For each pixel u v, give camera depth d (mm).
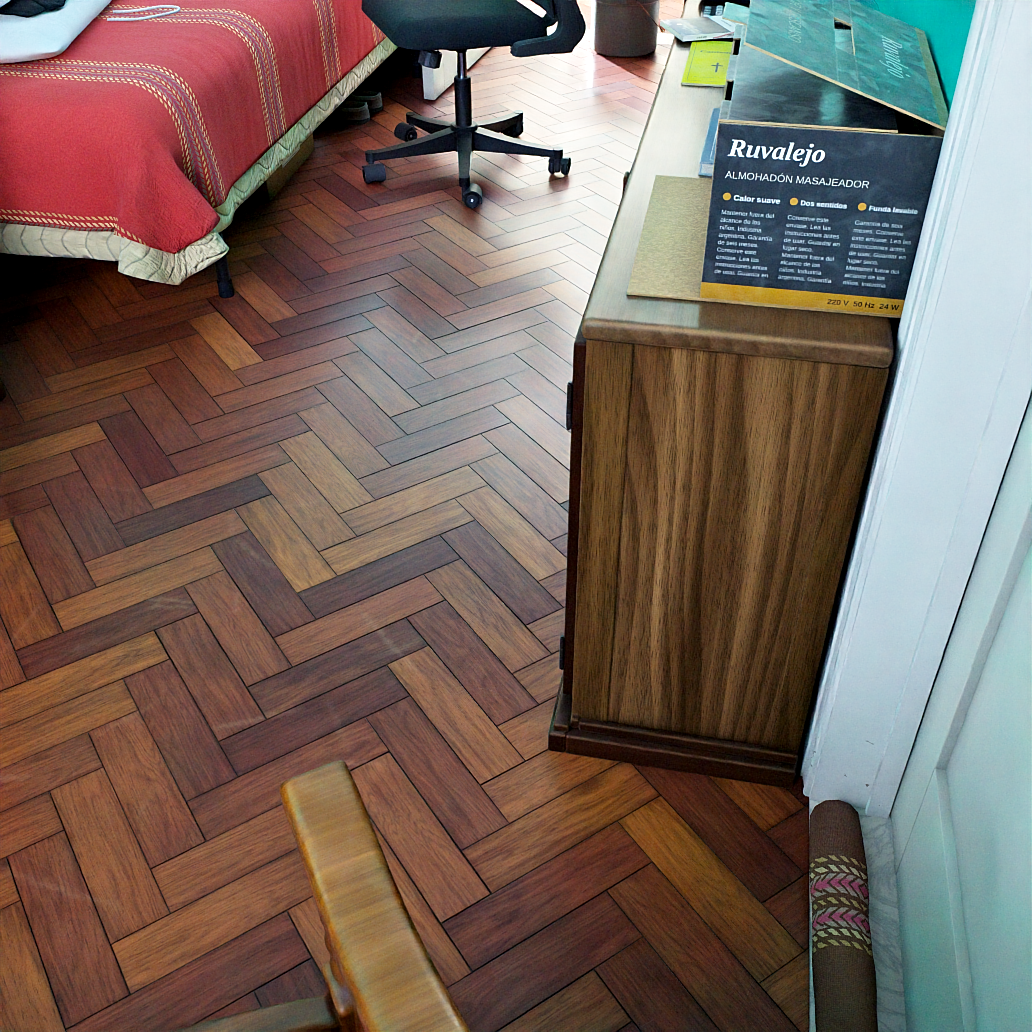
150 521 2038
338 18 3176
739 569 1366
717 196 1144
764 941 1380
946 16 1218
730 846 1487
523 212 3111
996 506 1173
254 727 1653
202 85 2460
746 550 1346
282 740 1634
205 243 2409
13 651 1779
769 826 1512
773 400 1210
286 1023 874
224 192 2551
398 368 2456
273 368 2459
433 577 1913
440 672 1739
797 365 1178
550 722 1658
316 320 2629
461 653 1771
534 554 1959
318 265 2857
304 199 3191
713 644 1453
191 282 2787
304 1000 889
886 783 1476
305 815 717
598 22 4196
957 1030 1079
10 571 1931
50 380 2425
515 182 3280
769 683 1476
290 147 2964
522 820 1522
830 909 1362
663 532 1355
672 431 1262
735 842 1492
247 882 1448
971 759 1170
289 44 2867
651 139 1609
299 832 711
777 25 1127
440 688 1712
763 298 1203
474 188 3112
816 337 1157
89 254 2456
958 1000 1088
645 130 1644
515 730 1646
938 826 1250
